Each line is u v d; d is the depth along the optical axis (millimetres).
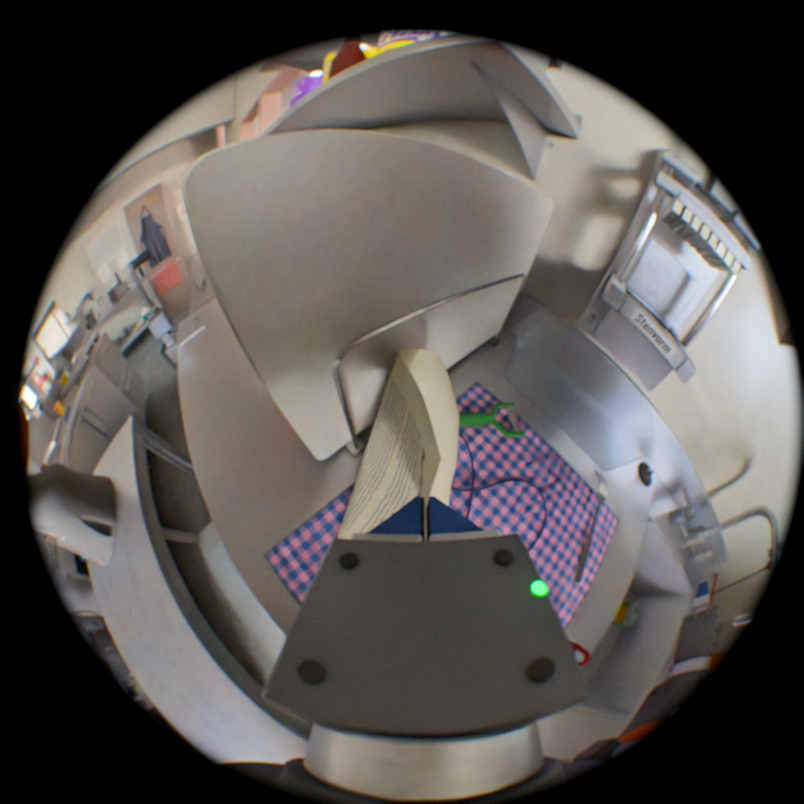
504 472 295
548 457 313
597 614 181
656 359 155
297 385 155
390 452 180
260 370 120
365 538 85
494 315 350
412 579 52
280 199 55
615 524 258
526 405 361
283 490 254
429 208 111
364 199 82
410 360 249
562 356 405
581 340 349
